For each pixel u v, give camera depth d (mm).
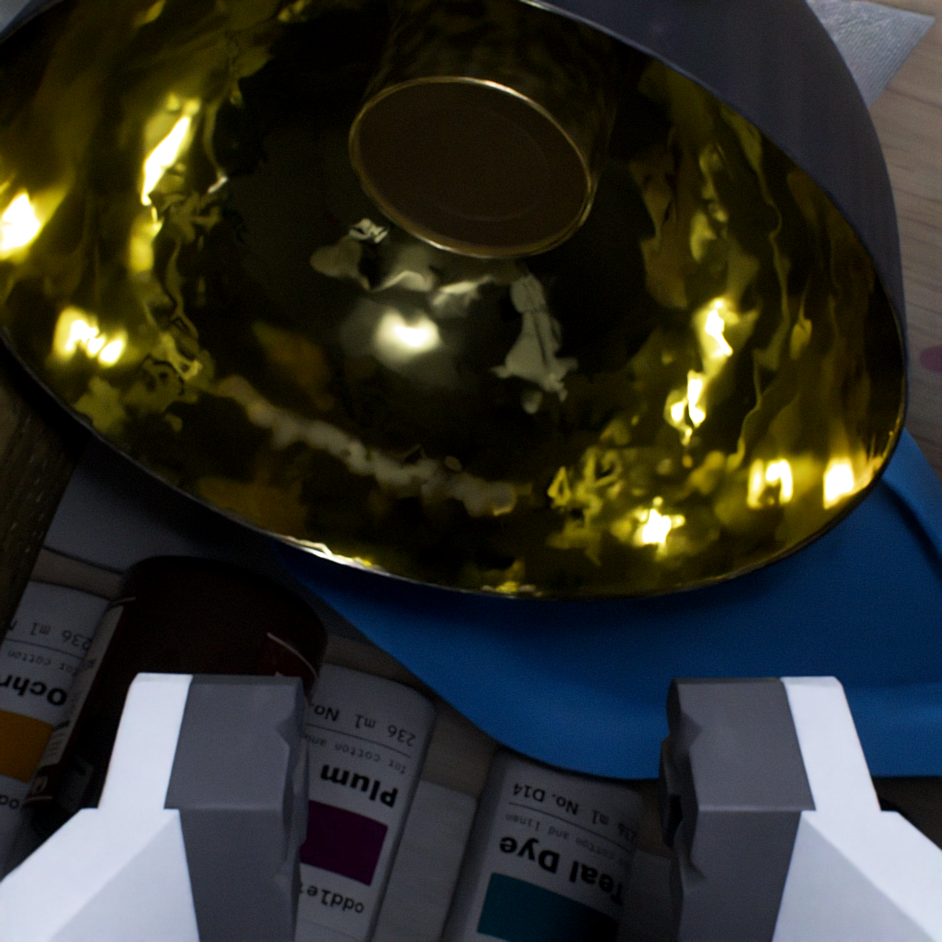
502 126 230
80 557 494
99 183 252
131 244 262
